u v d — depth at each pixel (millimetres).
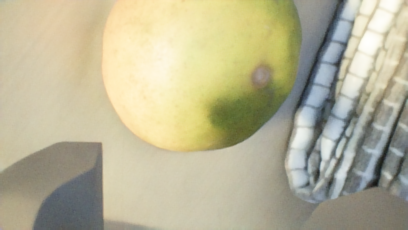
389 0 491
